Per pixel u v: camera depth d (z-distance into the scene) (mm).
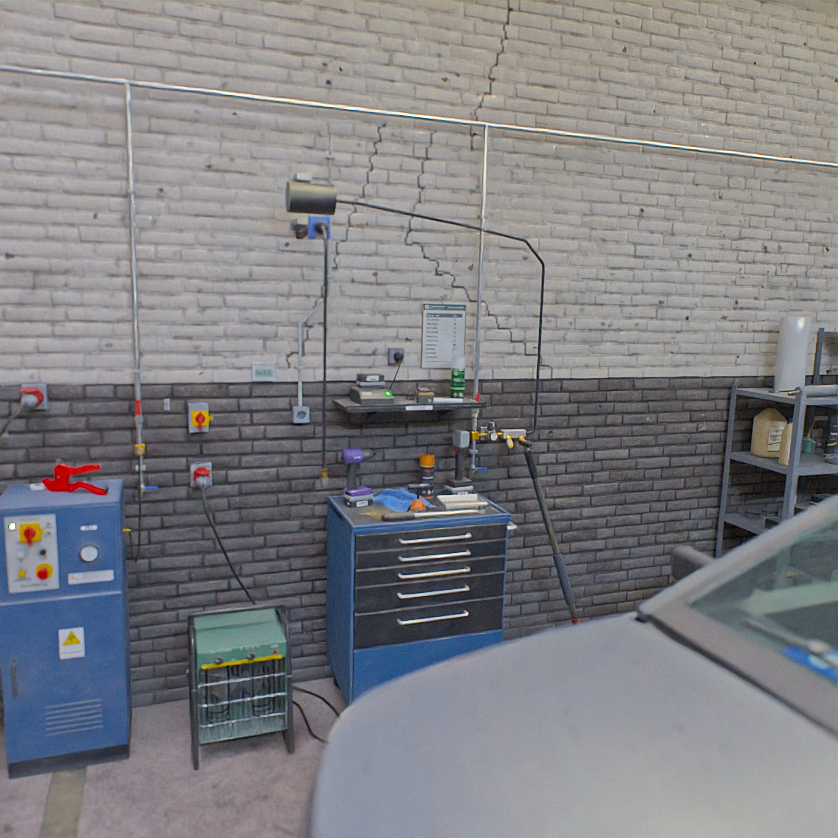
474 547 3039
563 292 3557
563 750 1508
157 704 3201
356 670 2950
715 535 4129
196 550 3152
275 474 3216
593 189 3522
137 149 2828
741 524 3919
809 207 3984
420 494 3324
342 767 1599
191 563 3152
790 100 3827
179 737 2967
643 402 3824
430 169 3233
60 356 2851
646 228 3656
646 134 3570
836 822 1224
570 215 3503
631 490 3882
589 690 1690
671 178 3659
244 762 2819
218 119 2907
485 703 1704
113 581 2695
